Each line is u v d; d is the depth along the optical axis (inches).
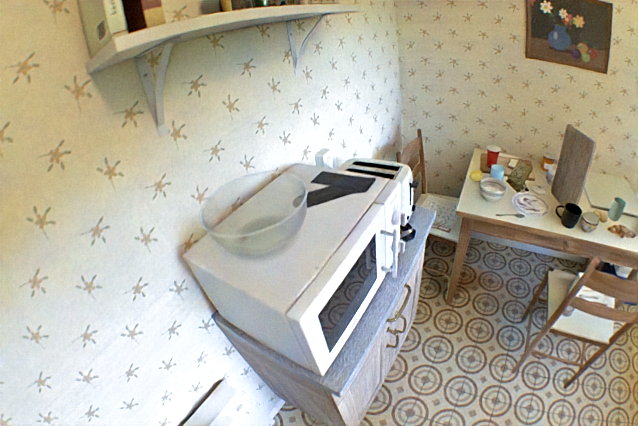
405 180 35.60
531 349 40.43
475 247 77.56
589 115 45.50
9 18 7.99
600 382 35.43
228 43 25.25
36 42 10.54
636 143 40.38
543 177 51.37
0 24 7.57
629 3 26.70
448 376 49.00
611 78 38.13
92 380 17.46
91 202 17.43
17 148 11.46
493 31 48.90
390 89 63.07
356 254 23.03
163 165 22.74
